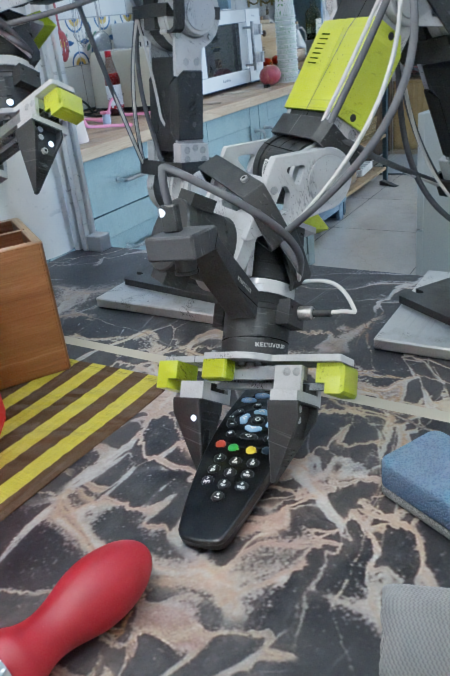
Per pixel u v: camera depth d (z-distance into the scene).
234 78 2.432
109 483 0.539
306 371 0.495
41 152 0.593
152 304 0.843
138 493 0.524
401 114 0.600
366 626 0.389
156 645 0.392
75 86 2.329
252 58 2.521
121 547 0.413
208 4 0.755
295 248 0.461
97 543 0.477
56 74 1.012
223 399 0.554
